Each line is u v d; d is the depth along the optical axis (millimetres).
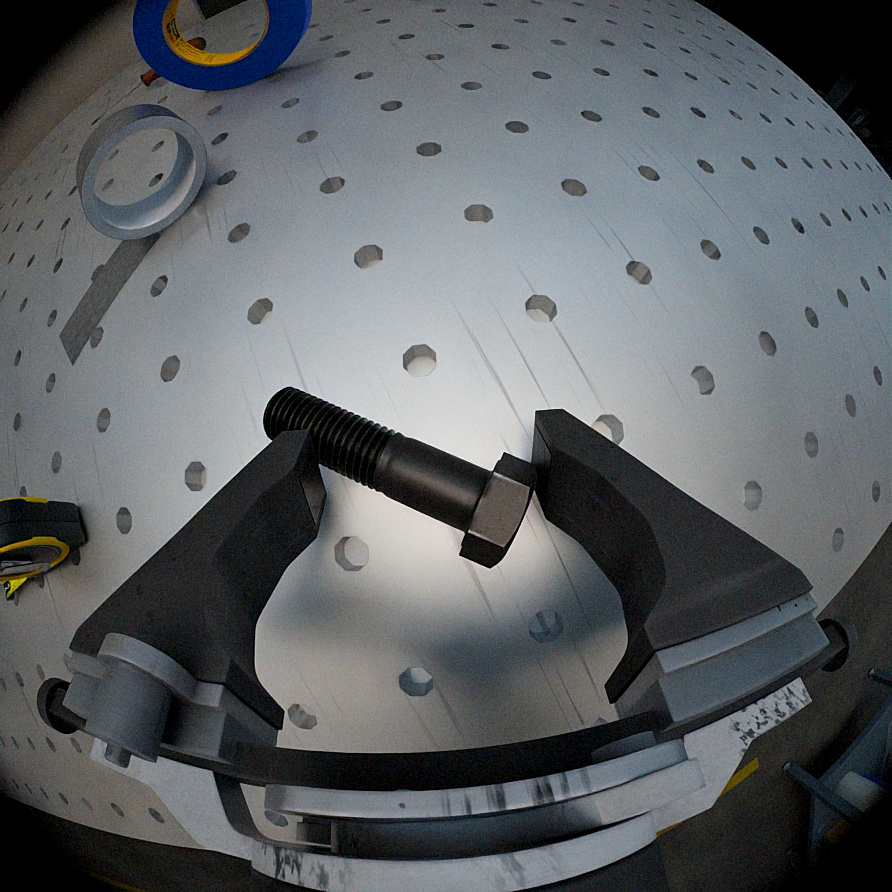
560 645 124
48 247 167
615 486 83
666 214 145
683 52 173
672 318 138
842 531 122
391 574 130
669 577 61
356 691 124
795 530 124
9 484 142
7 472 143
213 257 150
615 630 124
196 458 138
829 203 147
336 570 130
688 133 154
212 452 138
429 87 162
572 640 124
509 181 149
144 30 91
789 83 174
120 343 148
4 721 119
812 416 130
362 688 124
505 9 182
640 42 173
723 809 660
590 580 127
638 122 155
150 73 177
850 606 728
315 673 126
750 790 662
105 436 141
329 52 176
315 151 157
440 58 173
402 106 160
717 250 143
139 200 162
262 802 117
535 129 154
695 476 130
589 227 144
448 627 127
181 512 135
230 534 77
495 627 126
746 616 51
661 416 133
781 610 50
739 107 161
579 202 147
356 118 160
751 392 133
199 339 145
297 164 156
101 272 155
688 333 137
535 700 122
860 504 123
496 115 156
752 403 132
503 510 102
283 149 159
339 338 141
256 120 165
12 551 91
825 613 736
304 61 175
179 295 149
